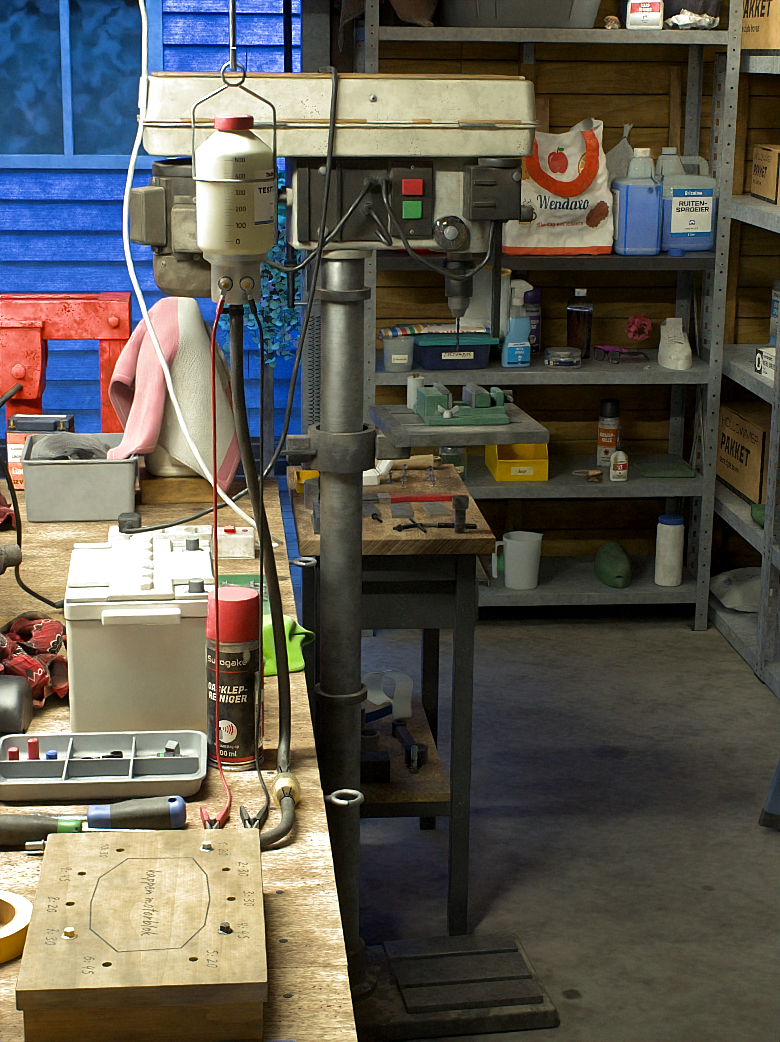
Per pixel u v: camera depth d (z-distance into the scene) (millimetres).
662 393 5636
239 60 6827
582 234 5085
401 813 3401
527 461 5235
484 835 3932
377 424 3006
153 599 2088
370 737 3547
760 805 4106
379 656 5088
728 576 5479
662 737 4508
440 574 3289
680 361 5167
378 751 3466
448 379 5091
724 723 4608
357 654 3038
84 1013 1463
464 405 3003
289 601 2680
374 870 3757
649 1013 3209
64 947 1509
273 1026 1512
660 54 5374
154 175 2798
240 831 1737
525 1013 3137
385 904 3608
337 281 2867
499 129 2790
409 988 3175
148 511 3192
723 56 5216
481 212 2803
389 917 3554
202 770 1980
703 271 5444
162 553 2248
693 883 3715
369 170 2809
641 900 3638
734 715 4664
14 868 1798
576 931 3506
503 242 5078
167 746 2056
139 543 2260
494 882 3709
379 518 3336
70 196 6890
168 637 2100
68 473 3086
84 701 2107
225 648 2011
